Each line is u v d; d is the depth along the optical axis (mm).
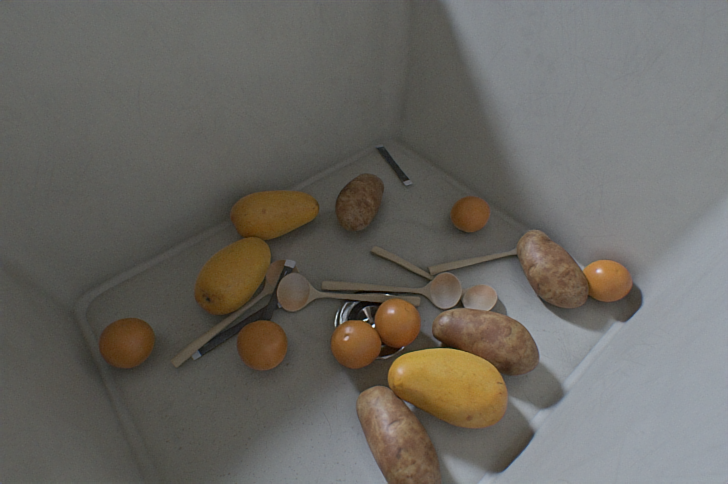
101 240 443
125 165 416
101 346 383
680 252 403
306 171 591
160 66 386
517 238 536
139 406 388
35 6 306
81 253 437
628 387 232
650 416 169
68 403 308
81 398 333
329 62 511
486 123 514
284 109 506
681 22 322
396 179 610
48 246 410
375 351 388
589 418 249
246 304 454
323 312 458
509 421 384
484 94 496
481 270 500
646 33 343
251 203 473
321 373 411
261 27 429
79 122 367
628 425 182
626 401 214
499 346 384
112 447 327
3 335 287
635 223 427
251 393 397
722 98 325
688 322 236
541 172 486
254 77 455
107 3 333
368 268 499
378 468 356
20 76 323
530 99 452
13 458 216
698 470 109
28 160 358
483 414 337
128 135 401
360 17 504
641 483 130
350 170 622
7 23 301
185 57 396
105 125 383
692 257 388
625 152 401
